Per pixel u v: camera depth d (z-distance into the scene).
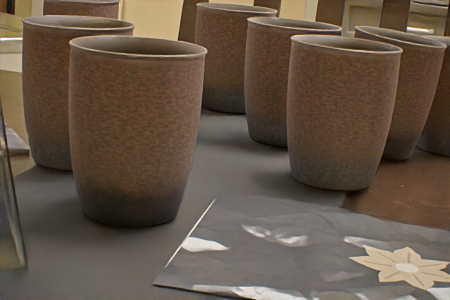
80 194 0.471
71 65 0.455
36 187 0.522
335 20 0.945
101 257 0.419
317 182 0.569
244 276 0.408
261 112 0.672
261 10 0.823
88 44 0.486
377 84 0.544
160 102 0.441
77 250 0.425
